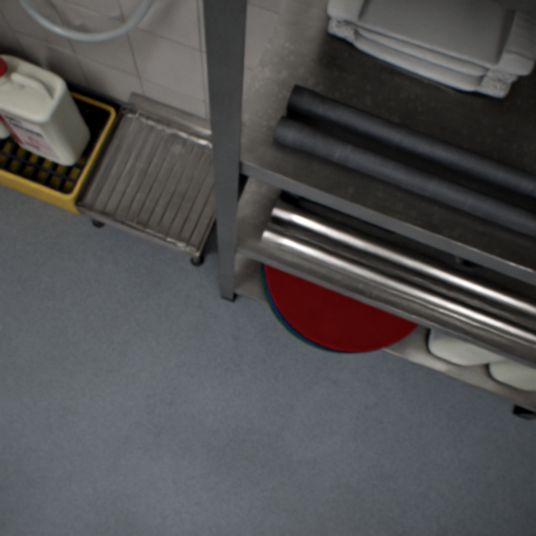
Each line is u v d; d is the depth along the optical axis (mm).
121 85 1415
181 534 1373
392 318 1267
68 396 1440
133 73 1333
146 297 1499
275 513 1387
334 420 1438
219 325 1486
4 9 1285
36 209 1547
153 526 1376
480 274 988
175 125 1435
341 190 634
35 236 1531
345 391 1454
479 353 1147
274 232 960
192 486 1397
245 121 650
